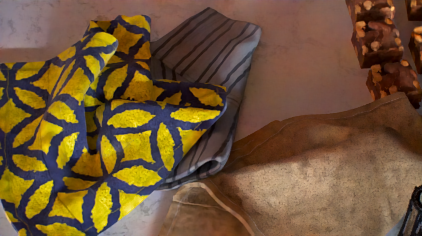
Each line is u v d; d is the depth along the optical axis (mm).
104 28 1096
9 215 957
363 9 1140
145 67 1047
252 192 969
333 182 960
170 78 1079
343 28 1152
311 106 1076
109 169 985
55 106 1007
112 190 963
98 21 1093
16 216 957
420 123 1016
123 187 965
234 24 1128
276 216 963
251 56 1092
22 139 1014
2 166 992
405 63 1082
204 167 993
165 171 985
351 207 957
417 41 1117
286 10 1163
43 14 1130
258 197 968
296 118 1047
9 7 1133
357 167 957
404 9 1179
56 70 1063
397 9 1178
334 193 960
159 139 997
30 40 1104
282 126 1038
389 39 1107
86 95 1048
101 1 1149
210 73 1078
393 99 1040
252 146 1026
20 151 1005
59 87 1031
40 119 1024
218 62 1084
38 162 983
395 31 1112
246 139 1036
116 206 961
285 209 964
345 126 1005
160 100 1037
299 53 1123
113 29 1097
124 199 964
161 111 1006
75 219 952
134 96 1025
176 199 978
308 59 1118
